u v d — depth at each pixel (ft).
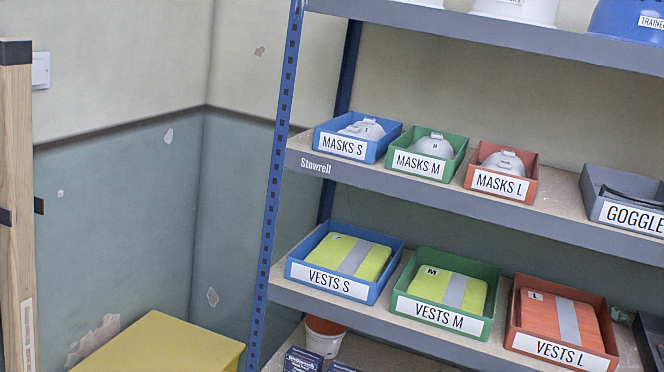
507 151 4.628
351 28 5.606
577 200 4.360
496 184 4.070
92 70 4.590
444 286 5.146
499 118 5.364
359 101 5.799
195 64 6.017
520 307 4.936
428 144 4.769
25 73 3.698
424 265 5.521
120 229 5.498
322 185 6.052
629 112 4.958
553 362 4.328
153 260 6.209
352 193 6.099
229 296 7.051
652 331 5.040
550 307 4.929
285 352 5.989
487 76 5.301
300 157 4.453
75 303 5.121
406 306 4.636
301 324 6.543
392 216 6.010
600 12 4.063
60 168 4.527
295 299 4.829
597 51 3.535
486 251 5.755
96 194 5.030
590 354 4.208
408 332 4.537
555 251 5.512
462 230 5.784
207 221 6.861
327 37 5.735
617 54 3.500
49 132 4.319
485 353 4.354
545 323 4.640
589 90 5.026
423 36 5.406
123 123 5.139
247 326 7.079
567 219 3.875
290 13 4.162
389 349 6.340
